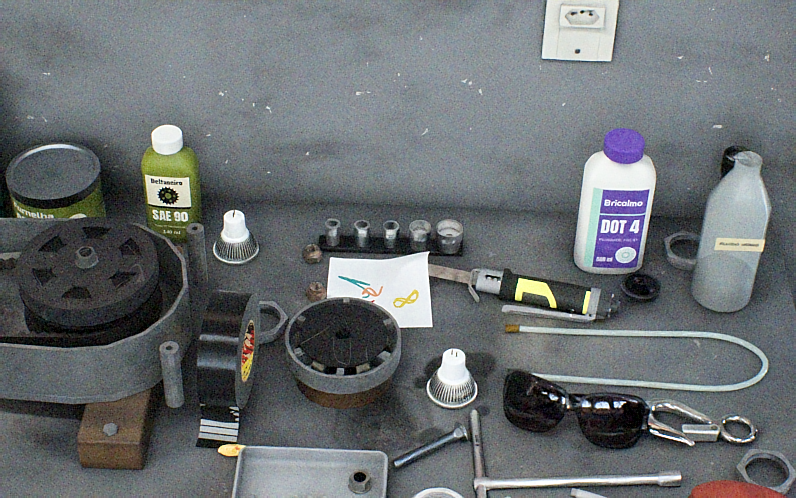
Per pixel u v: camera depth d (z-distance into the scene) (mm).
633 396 1417
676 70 1580
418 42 1568
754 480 1411
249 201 1711
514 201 1704
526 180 1683
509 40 1563
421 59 1582
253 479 1395
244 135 1655
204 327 1398
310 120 1639
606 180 1545
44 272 1413
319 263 1633
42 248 1439
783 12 1529
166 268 1513
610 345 1546
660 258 1653
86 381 1393
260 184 1700
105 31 1571
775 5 1524
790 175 1666
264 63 1592
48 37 1578
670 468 1421
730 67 1575
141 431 1389
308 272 1621
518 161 1666
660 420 1468
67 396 1405
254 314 1460
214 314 1405
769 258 1657
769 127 1624
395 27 1557
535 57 1576
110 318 1386
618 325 1570
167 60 1593
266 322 1561
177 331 1429
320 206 1708
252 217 1690
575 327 1566
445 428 1454
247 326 1430
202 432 1438
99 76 1609
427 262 1639
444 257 1646
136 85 1615
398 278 1599
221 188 1705
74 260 1421
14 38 1580
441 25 1554
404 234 1674
